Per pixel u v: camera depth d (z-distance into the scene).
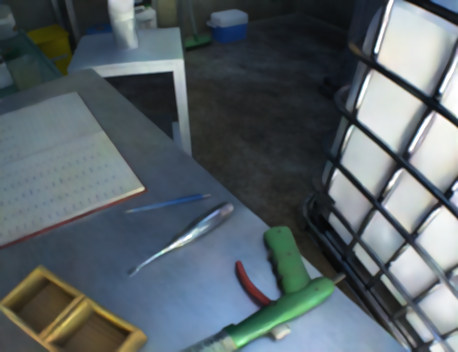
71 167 0.637
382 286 1.300
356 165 1.123
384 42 0.821
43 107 0.778
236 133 2.094
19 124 0.734
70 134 0.706
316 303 0.445
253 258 0.522
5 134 0.710
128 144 0.701
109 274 0.500
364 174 1.101
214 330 0.443
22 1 2.069
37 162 0.647
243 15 2.854
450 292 0.886
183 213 0.581
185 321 0.452
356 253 1.311
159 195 0.607
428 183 0.825
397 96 0.856
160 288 0.486
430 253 0.928
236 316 0.457
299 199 1.739
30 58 1.163
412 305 1.014
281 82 2.515
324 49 2.940
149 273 0.502
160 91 2.421
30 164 0.643
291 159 1.940
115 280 0.493
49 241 0.537
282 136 2.078
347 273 1.334
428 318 0.974
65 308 0.411
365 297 1.270
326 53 2.883
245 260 0.519
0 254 0.516
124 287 0.485
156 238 0.546
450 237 0.841
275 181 1.823
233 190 1.779
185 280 0.495
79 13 2.383
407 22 0.747
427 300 0.988
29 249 0.525
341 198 1.270
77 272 0.500
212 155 1.959
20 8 2.097
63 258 0.516
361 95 0.953
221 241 0.543
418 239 0.960
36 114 0.759
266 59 2.771
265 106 2.294
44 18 2.255
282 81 2.525
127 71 1.286
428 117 0.768
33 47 1.241
